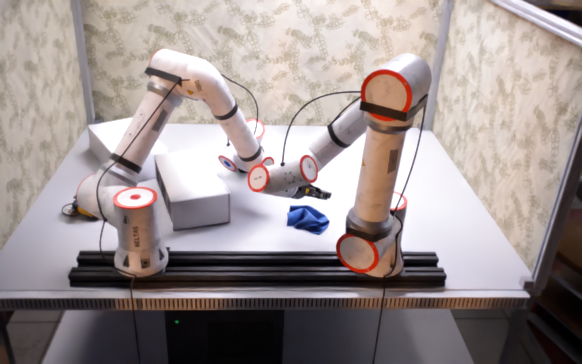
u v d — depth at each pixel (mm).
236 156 1885
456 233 1867
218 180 1891
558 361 2417
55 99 2143
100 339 2126
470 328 2579
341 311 2315
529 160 1705
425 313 2323
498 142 1922
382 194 1330
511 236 1818
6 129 1721
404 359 2092
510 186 1829
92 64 2462
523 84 1747
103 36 2406
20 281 1567
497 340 2516
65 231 1793
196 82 1550
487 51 2020
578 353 2421
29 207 1905
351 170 2251
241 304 1561
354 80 2552
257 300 1553
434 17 2432
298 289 1580
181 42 2434
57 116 2166
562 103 1525
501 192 1895
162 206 1951
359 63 2515
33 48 1924
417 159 2366
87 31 2393
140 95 2539
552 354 2452
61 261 1654
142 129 1549
